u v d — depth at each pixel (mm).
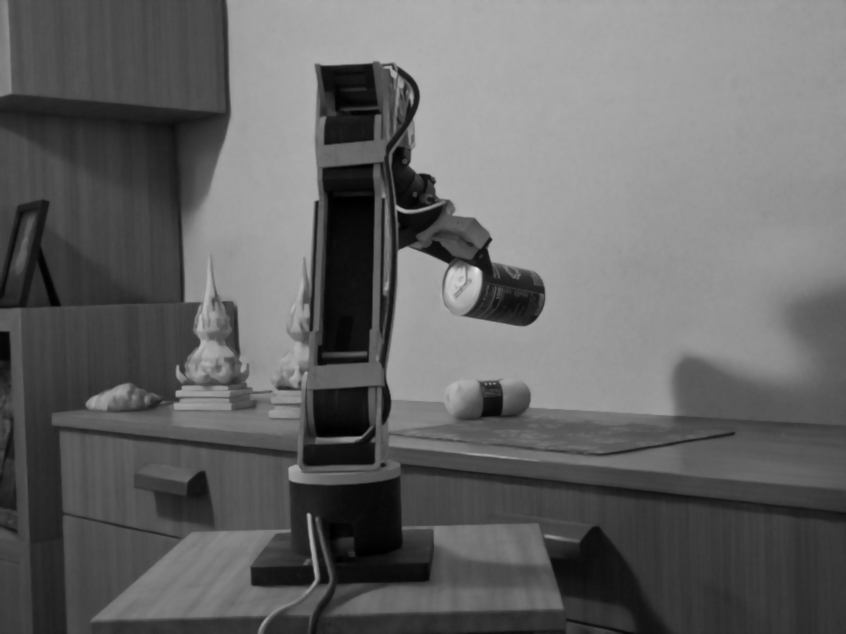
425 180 1502
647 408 1726
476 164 1937
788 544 1086
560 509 1267
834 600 1057
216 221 2436
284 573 1002
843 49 1501
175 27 2301
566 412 1746
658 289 1705
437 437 1477
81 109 2273
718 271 1637
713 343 1647
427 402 1974
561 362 1832
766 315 1589
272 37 2287
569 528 1239
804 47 1537
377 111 1412
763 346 1594
